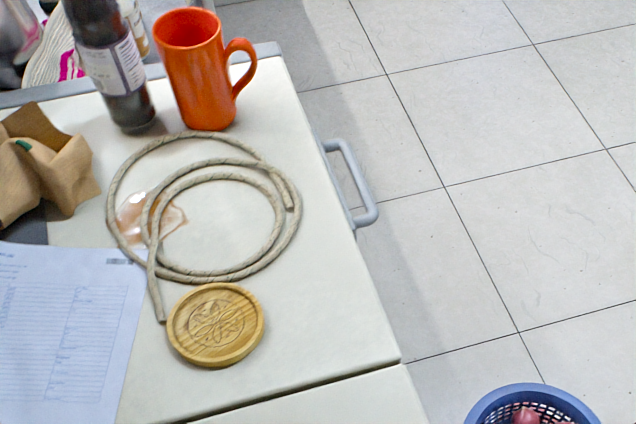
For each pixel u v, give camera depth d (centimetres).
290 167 80.9
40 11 106.0
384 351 68.3
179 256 74.1
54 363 67.1
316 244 75.1
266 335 69.1
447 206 193.3
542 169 201.0
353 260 74.0
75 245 74.7
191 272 72.0
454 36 232.2
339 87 218.5
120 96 77.6
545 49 229.1
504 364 167.5
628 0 243.4
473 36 232.3
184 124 84.5
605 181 198.8
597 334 172.2
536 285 179.7
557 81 221.0
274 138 83.4
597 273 181.9
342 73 221.9
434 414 160.5
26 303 70.5
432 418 160.0
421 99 216.0
